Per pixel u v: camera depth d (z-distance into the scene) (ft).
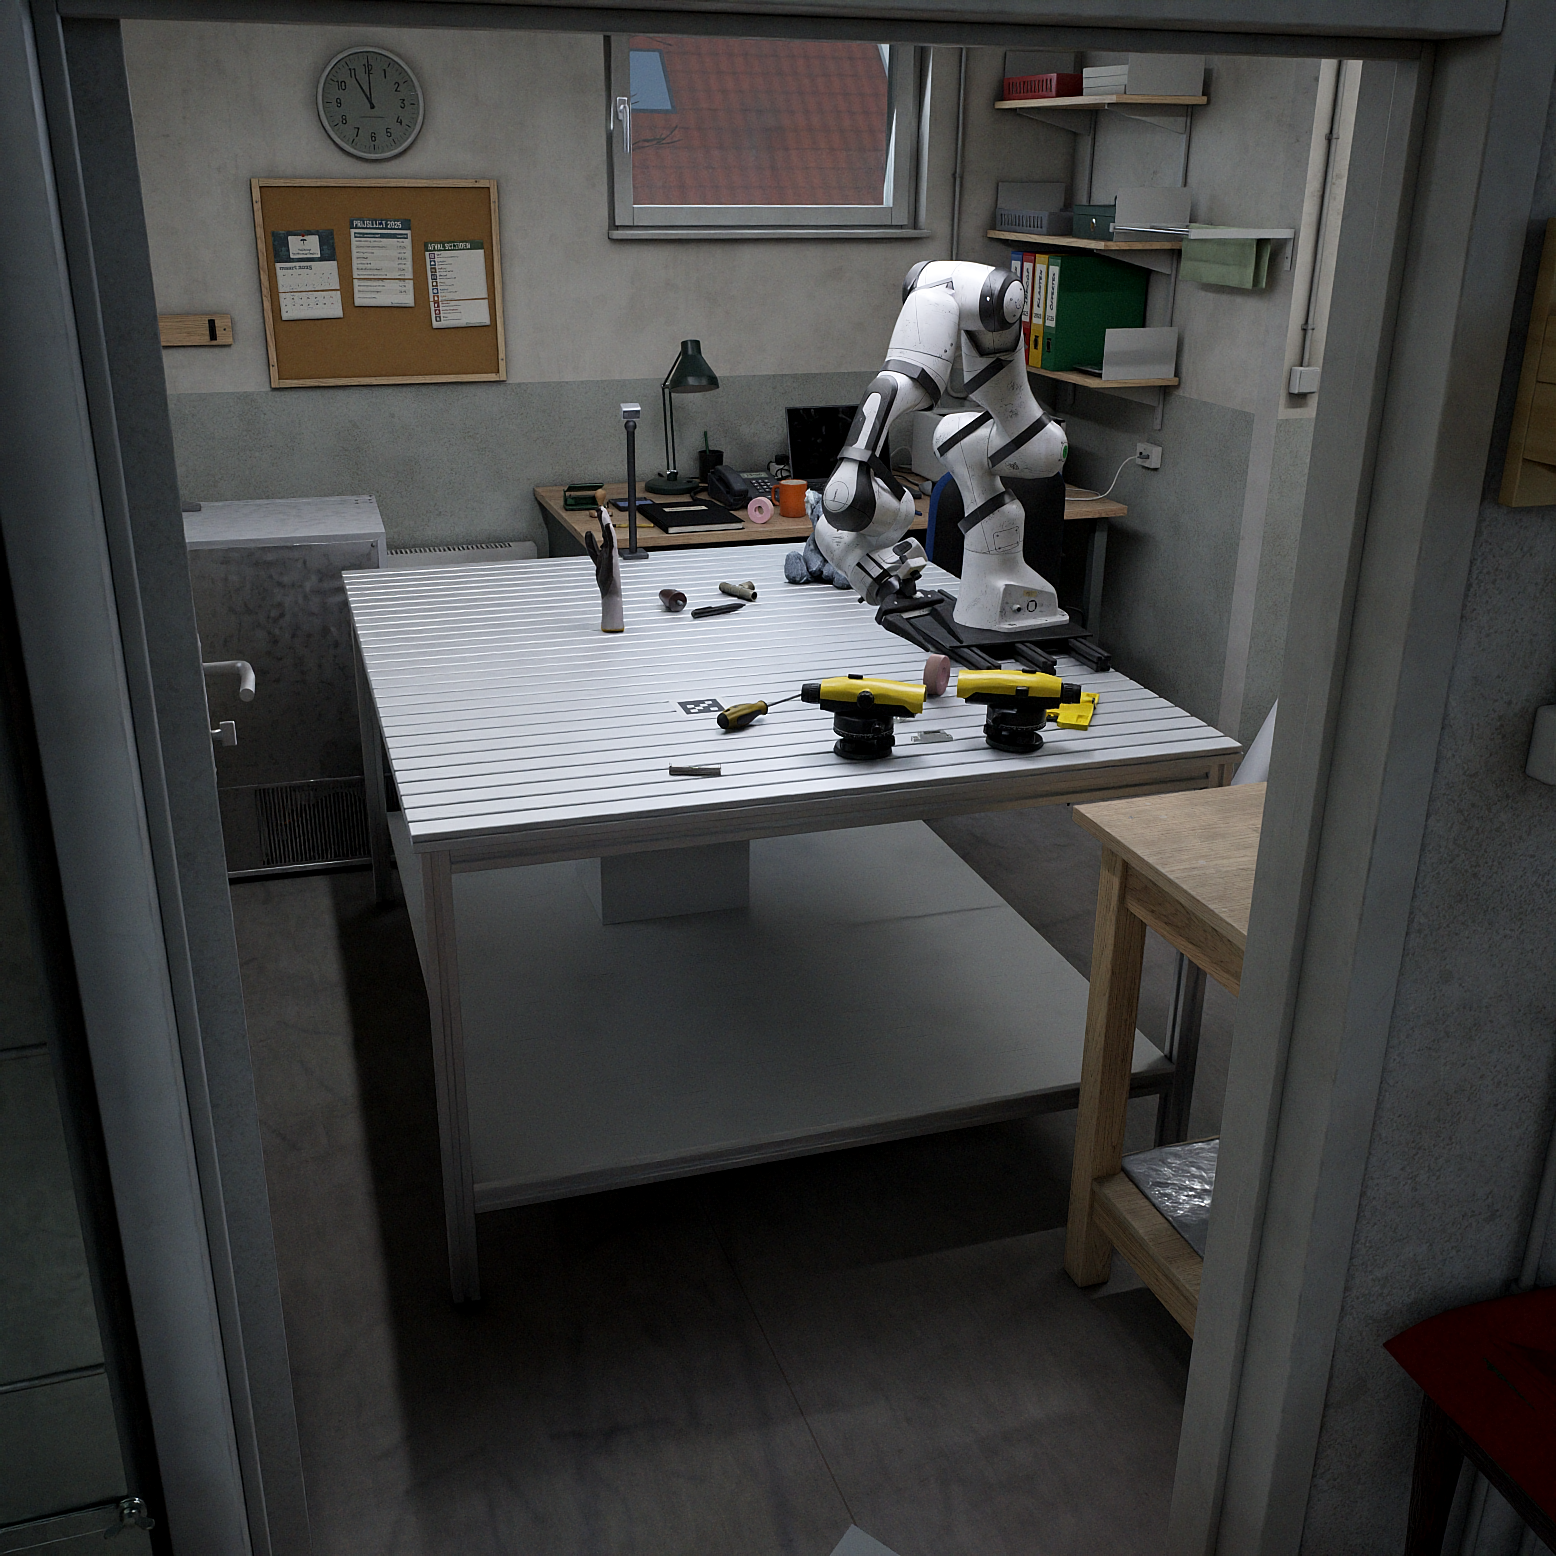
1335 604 4.542
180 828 3.944
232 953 4.103
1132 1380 7.746
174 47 13.584
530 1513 6.953
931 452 16.169
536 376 15.503
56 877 3.452
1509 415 4.246
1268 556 14.209
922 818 7.926
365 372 14.949
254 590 12.108
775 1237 8.744
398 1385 7.667
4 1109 3.288
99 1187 3.736
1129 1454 7.303
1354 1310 5.320
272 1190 9.096
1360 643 4.527
